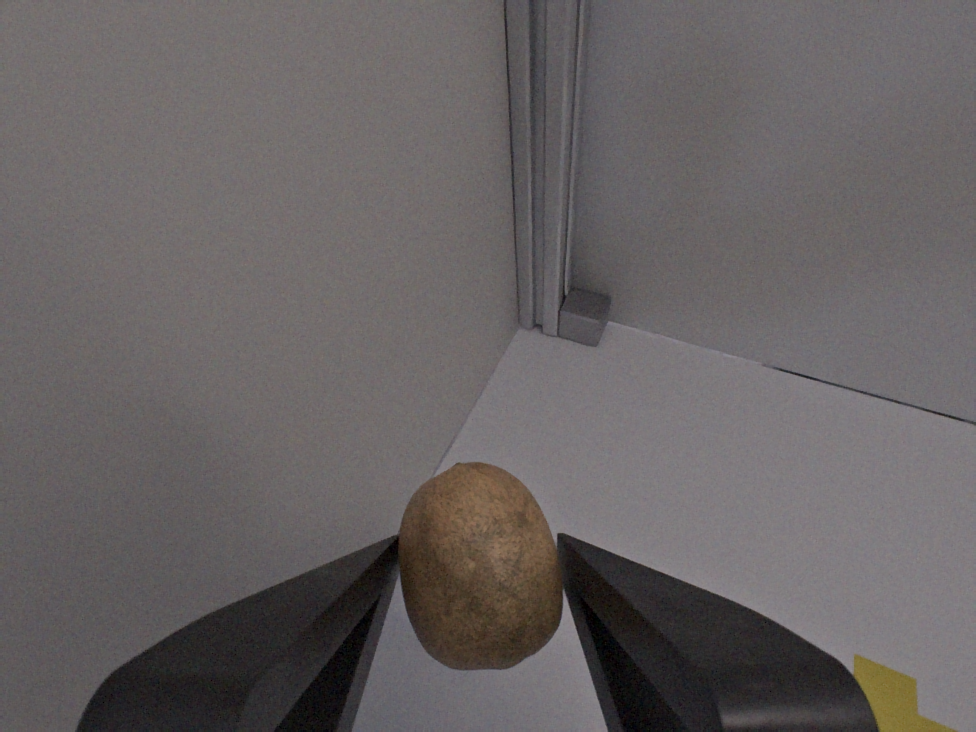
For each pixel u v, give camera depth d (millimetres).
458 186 224
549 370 343
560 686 228
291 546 189
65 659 118
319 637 82
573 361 347
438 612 108
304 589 93
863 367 298
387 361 213
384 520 258
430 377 257
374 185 170
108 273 102
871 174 223
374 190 171
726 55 215
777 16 198
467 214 240
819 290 275
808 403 310
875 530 259
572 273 348
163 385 120
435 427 283
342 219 161
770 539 261
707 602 85
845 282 265
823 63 202
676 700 70
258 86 120
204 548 149
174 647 70
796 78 210
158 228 108
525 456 303
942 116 197
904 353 280
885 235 239
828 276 267
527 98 238
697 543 262
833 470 281
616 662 103
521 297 345
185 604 148
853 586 243
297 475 179
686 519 271
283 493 175
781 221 257
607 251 321
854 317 277
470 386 316
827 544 257
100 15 88
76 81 87
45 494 103
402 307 211
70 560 112
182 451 131
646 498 280
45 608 110
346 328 180
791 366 322
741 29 206
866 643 228
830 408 306
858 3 185
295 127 133
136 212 103
